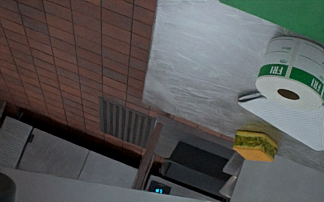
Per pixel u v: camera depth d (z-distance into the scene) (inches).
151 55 38.50
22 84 197.44
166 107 45.93
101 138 220.60
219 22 31.69
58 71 172.91
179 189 215.99
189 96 42.33
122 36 136.62
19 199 2.73
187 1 30.96
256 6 27.91
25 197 2.76
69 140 240.95
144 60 144.21
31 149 215.28
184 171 157.92
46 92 195.11
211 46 34.44
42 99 203.82
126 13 125.91
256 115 41.02
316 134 38.80
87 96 183.53
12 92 209.73
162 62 38.85
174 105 44.95
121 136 208.72
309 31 28.11
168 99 44.30
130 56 145.12
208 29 32.80
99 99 181.37
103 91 174.25
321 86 29.91
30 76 186.43
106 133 211.32
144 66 147.39
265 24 30.17
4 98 220.81
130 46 140.33
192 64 37.50
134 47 139.66
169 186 215.98
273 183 51.19
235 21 31.00
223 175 144.49
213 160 145.74
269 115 38.80
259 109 38.45
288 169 51.00
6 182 2.69
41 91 196.11
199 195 215.94
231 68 36.03
